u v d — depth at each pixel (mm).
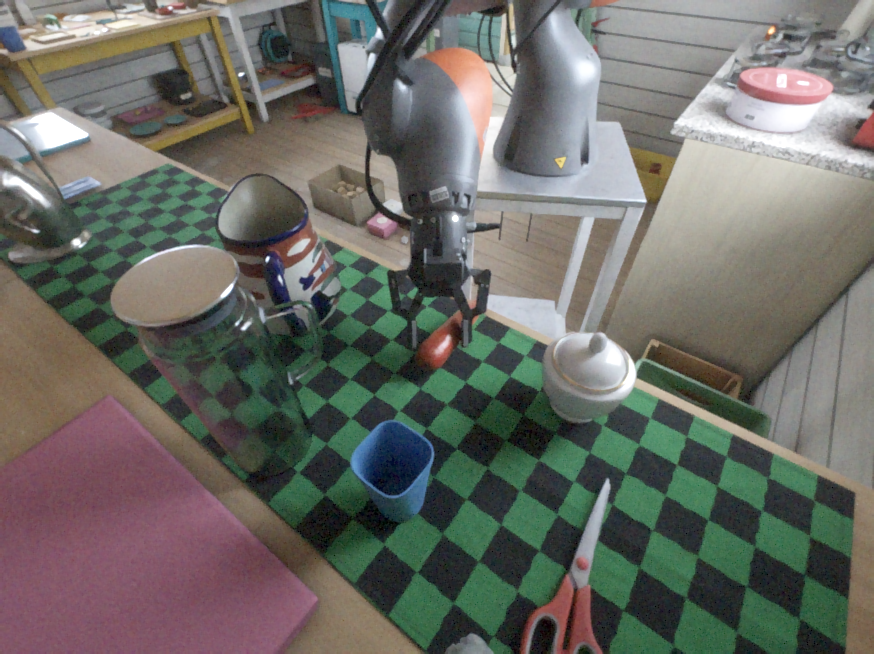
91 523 427
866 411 748
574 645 354
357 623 378
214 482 469
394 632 373
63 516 432
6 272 728
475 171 525
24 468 468
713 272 1276
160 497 444
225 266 321
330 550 418
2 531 423
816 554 408
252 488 462
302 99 3765
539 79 821
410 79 461
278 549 421
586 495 450
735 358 1403
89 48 2330
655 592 389
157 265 322
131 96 3116
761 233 1137
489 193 881
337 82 3341
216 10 2715
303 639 371
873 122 938
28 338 622
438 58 487
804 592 387
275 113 3554
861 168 943
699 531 424
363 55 3039
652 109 2480
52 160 1018
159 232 799
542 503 446
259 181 547
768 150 1021
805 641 363
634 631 370
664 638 366
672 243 1296
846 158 954
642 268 1406
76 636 363
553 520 434
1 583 392
